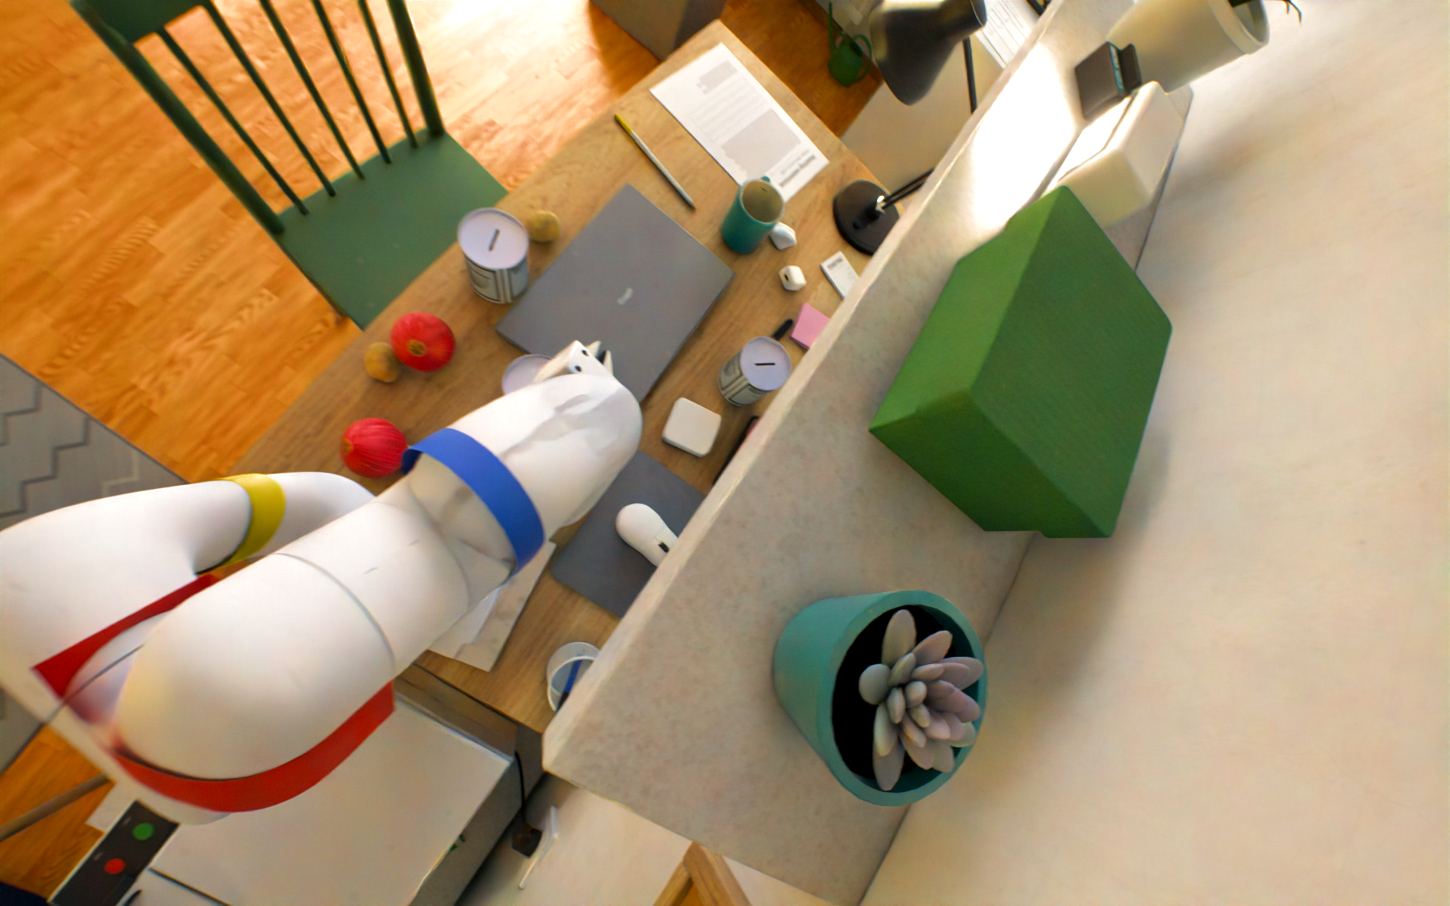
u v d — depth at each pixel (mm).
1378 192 259
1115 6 462
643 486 759
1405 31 306
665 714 228
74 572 186
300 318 1200
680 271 790
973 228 336
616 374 738
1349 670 162
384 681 212
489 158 1409
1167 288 372
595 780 214
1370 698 152
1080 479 235
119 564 200
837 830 258
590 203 765
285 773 180
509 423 258
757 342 744
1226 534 230
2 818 888
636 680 225
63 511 200
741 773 240
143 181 1076
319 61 1245
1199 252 364
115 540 204
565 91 1512
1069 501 232
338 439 613
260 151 714
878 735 184
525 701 675
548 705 686
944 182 329
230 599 171
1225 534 231
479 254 603
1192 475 264
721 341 833
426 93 857
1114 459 248
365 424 569
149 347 1067
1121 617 250
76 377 1005
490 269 608
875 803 193
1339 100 325
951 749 202
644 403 774
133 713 153
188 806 185
